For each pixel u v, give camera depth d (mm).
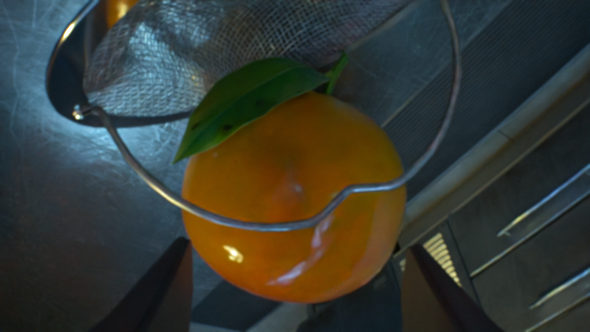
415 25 171
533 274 1304
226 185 138
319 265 136
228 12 153
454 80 125
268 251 135
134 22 93
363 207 138
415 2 148
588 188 1250
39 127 180
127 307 68
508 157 1595
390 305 1714
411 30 173
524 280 1321
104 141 190
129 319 66
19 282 255
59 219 221
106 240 236
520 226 1394
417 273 86
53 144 188
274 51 160
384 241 146
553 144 1389
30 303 272
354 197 136
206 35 163
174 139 195
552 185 1349
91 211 219
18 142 184
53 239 231
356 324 1819
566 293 1202
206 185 142
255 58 173
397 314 1672
